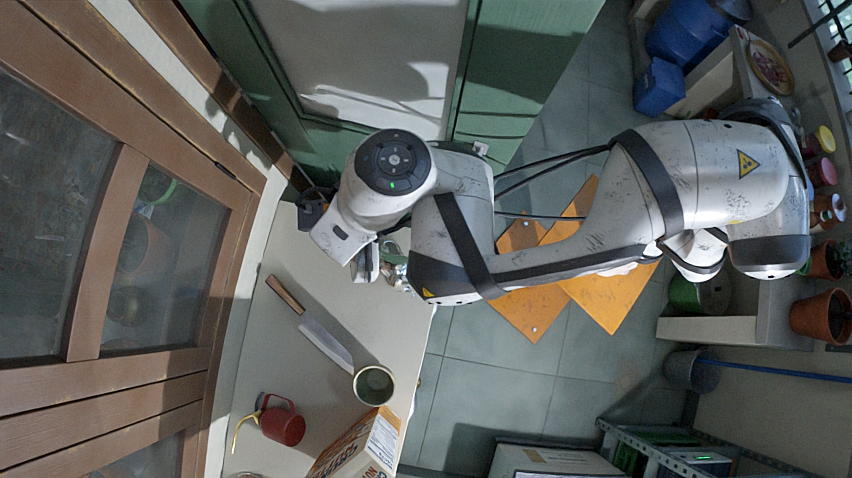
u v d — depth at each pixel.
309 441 0.731
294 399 0.750
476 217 0.371
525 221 1.676
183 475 0.527
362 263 0.503
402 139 0.326
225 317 0.662
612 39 1.933
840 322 0.724
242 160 0.612
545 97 0.354
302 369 0.763
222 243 0.608
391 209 0.344
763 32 1.220
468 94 0.398
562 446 1.388
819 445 0.713
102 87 0.268
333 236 0.443
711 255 0.516
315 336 0.771
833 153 0.865
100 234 0.316
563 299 1.609
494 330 1.594
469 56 0.339
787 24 1.056
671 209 0.264
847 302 0.717
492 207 0.396
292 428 0.671
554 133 1.782
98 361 0.327
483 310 1.611
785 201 0.255
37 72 0.191
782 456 0.839
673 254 0.595
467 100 0.411
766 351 1.083
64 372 0.272
